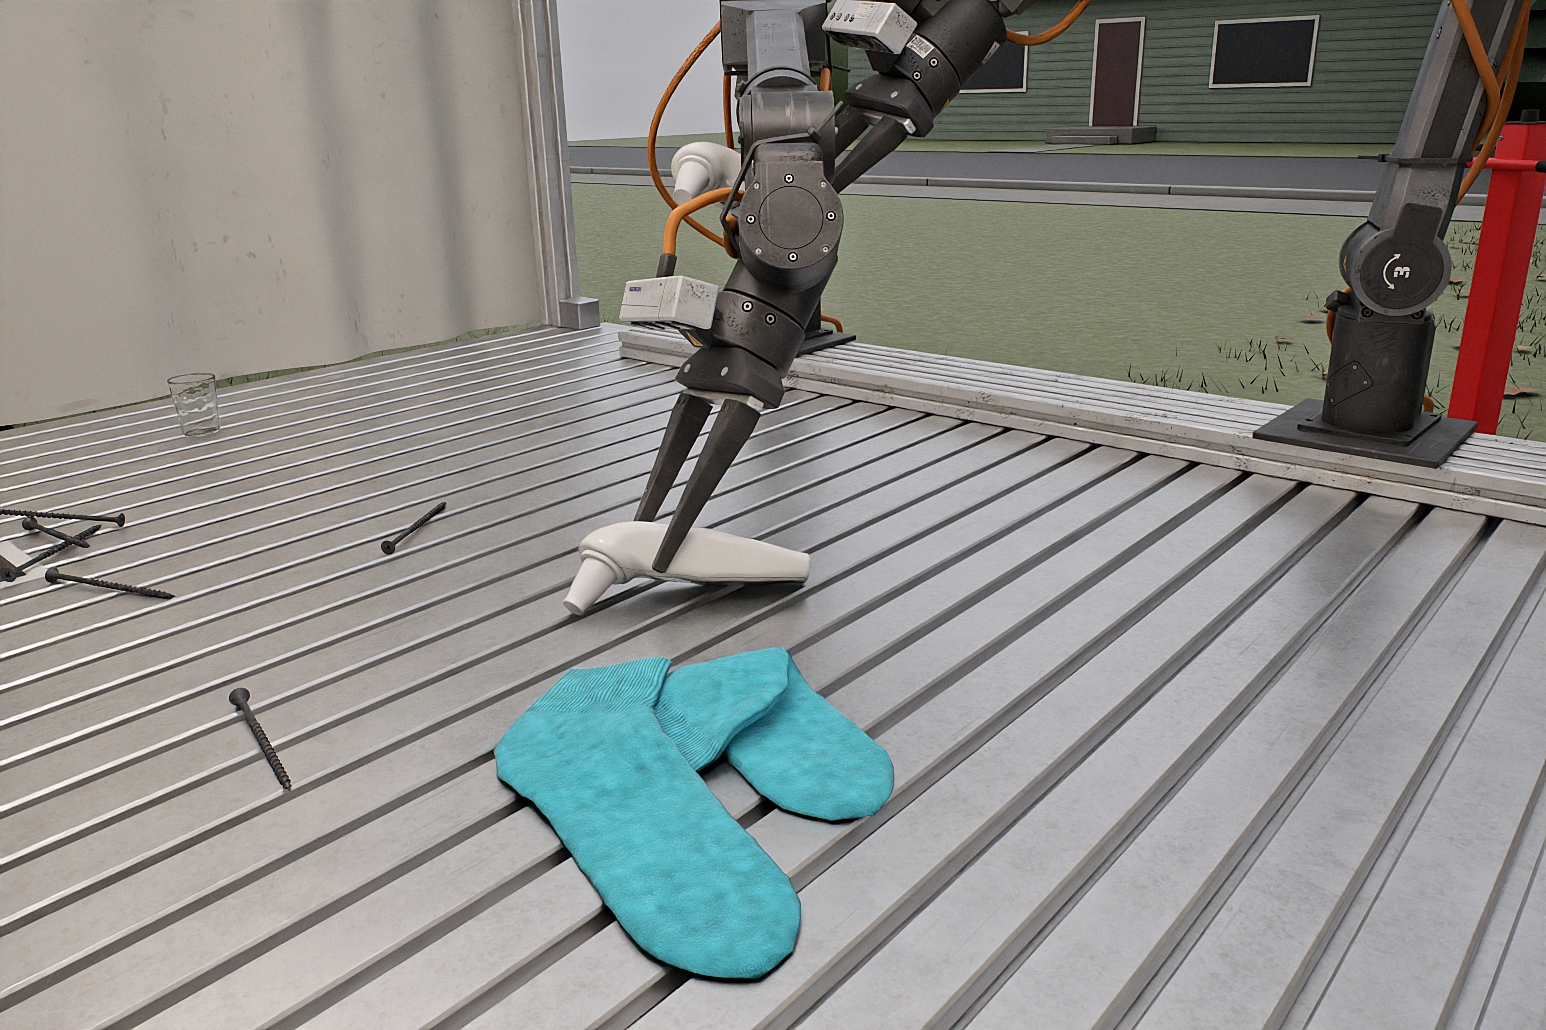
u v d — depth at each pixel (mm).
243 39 1207
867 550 760
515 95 1468
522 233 1519
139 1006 389
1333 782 497
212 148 1217
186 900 439
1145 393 1016
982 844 475
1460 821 469
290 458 985
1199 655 610
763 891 427
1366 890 448
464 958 406
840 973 406
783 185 632
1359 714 573
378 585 722
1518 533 765
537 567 744
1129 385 1043
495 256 1508
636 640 641
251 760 539
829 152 694
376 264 1378
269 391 1218
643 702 543
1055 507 851
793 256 629
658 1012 380
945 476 903
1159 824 471
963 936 411
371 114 1330
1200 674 591
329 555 781
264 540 800
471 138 1451
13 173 1065
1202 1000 380
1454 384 2247
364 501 875
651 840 457
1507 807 477
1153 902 426
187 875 453
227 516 851
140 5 1135
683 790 486
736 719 521
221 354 1272
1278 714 551
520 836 472
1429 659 601
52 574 734
